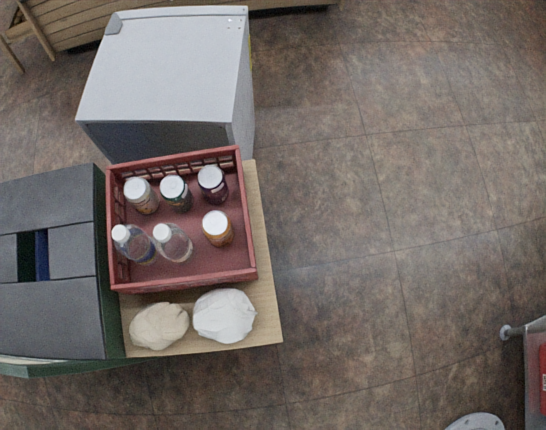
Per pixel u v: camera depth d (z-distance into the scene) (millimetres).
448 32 2264
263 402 1619
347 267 1809
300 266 1810
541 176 1961
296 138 2004
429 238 1850
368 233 1858
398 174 1950
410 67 2157
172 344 927
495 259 1815
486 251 1828
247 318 896
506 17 2368
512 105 2104
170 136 1169
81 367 651
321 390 1637
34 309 808
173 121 1080
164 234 770
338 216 1882
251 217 1027
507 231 1860
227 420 1589
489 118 2067
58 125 2035
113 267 846
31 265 1107
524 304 1736
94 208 895
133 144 1232
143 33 1175
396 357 1679
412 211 1892
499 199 1914
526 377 1407
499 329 1702
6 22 2367
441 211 1892
